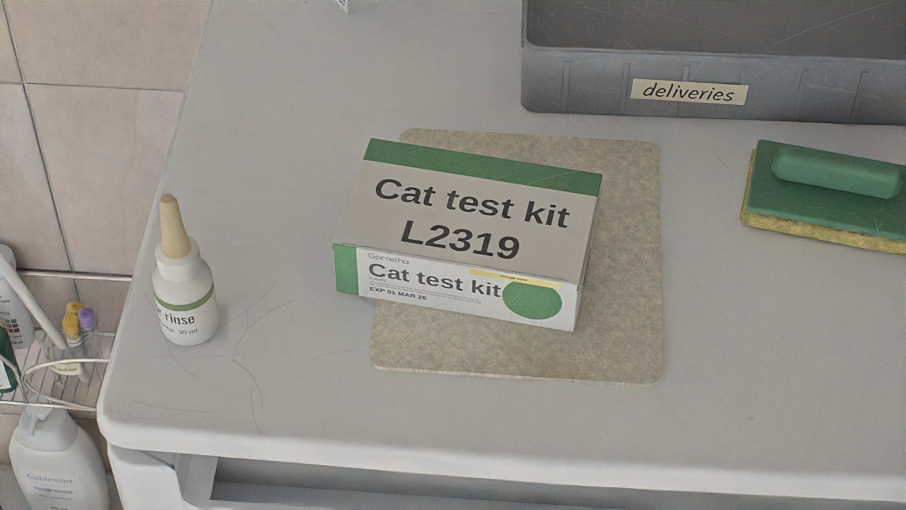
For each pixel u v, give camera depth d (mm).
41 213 1481
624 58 941
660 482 811
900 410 830
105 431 828
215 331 860
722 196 934
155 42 1310
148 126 1385
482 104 986
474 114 980
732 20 1038
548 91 965
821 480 805
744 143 964
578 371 842
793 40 1025
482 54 1018
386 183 879
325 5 1051
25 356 1579
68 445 1649
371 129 971
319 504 899
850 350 857
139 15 1289
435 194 873
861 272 894
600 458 809
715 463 807
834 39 1026
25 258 1532
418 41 1026
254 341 859
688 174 946
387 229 855
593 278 886
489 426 822
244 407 829
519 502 901
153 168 1424
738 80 951
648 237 907
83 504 1716
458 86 997
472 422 823
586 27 1032
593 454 810
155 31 1301
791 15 1042
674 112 973
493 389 838
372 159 891
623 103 968
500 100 989
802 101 961
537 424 823
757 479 806
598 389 838
